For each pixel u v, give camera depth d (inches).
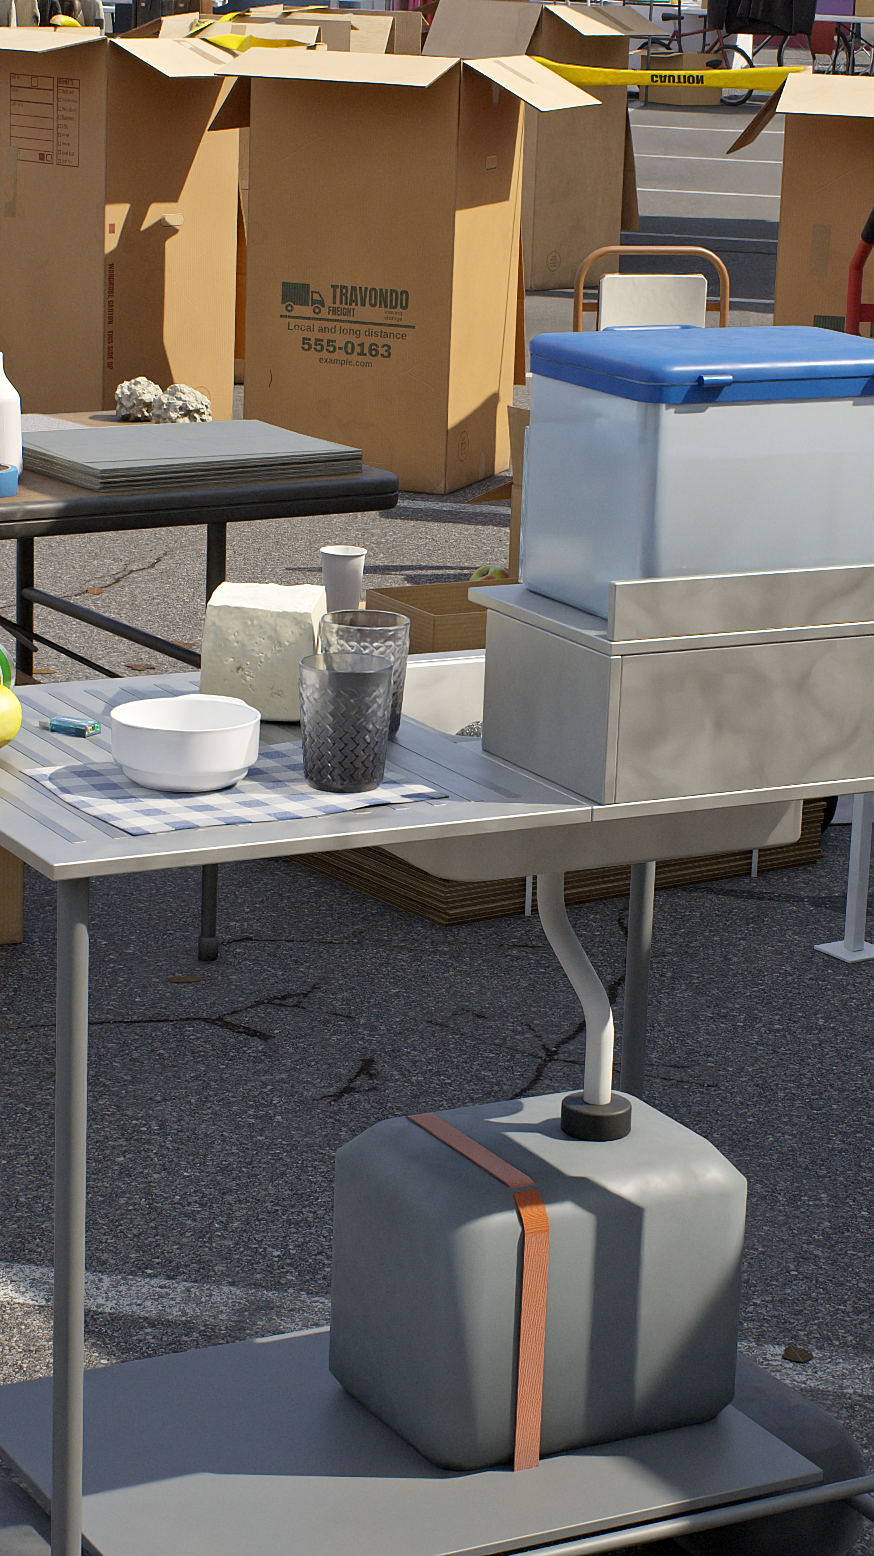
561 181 569.98
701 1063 193.83
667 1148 129.88
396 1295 127.33
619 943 215.55
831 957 214.34
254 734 114.23
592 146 573.47
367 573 329.33
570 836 125.54
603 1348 127.70
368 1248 129.04
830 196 359.96
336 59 364.07
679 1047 196.40
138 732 112.86
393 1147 128.90
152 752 112.85
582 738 115.20
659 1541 137.13
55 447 203.57
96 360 391.05
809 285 362.50
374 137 367.49
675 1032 198.98
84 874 105.79
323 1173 175.04
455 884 217.02
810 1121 185.23
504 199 379.92
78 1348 110.42
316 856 228.26
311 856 229.26
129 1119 181.63
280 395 377.72
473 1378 125.22
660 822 127.32
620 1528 138.10
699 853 128.54
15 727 117.59
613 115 575.31
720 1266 129.47
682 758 115.58
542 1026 199.14
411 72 358.52
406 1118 132.00
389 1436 129.39
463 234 369.22
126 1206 169.68
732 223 705.53
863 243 233.31
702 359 114.05
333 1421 130.47
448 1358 125.05
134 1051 192.22
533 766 118.25
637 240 662.60
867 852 213.73
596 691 114.15
